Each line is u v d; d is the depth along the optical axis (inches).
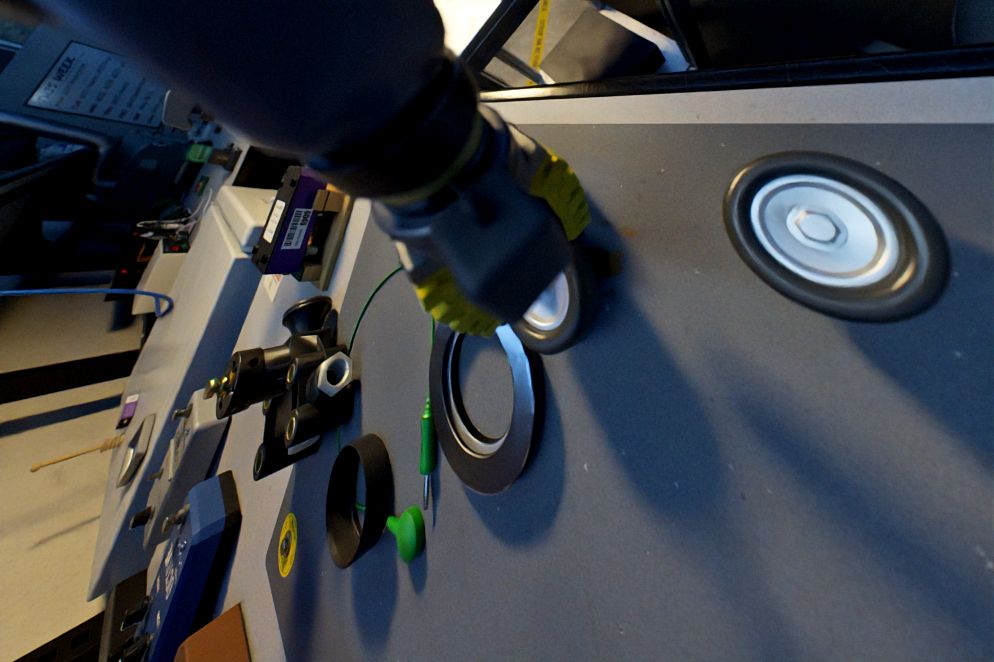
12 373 28.46
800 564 4.43
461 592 7.01
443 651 6.83
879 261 4.03
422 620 7.32
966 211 4.60
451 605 7.05
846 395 4.69
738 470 5.10
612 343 6.87
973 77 5.06
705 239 6.47
